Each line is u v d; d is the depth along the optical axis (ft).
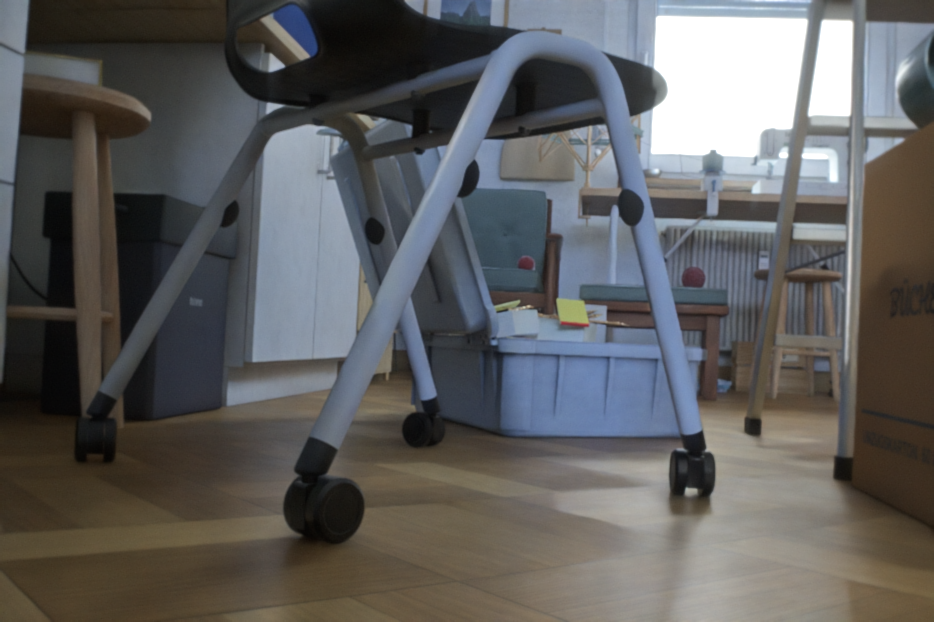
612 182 14.524
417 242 2.601
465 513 2.915
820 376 13.992
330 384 8.918
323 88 3.489
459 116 4.068
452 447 4.654
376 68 3.203
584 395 5.424
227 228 6.015
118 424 4.715
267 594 1.909
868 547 2.652
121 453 3.825
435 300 5.427
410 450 4.448
